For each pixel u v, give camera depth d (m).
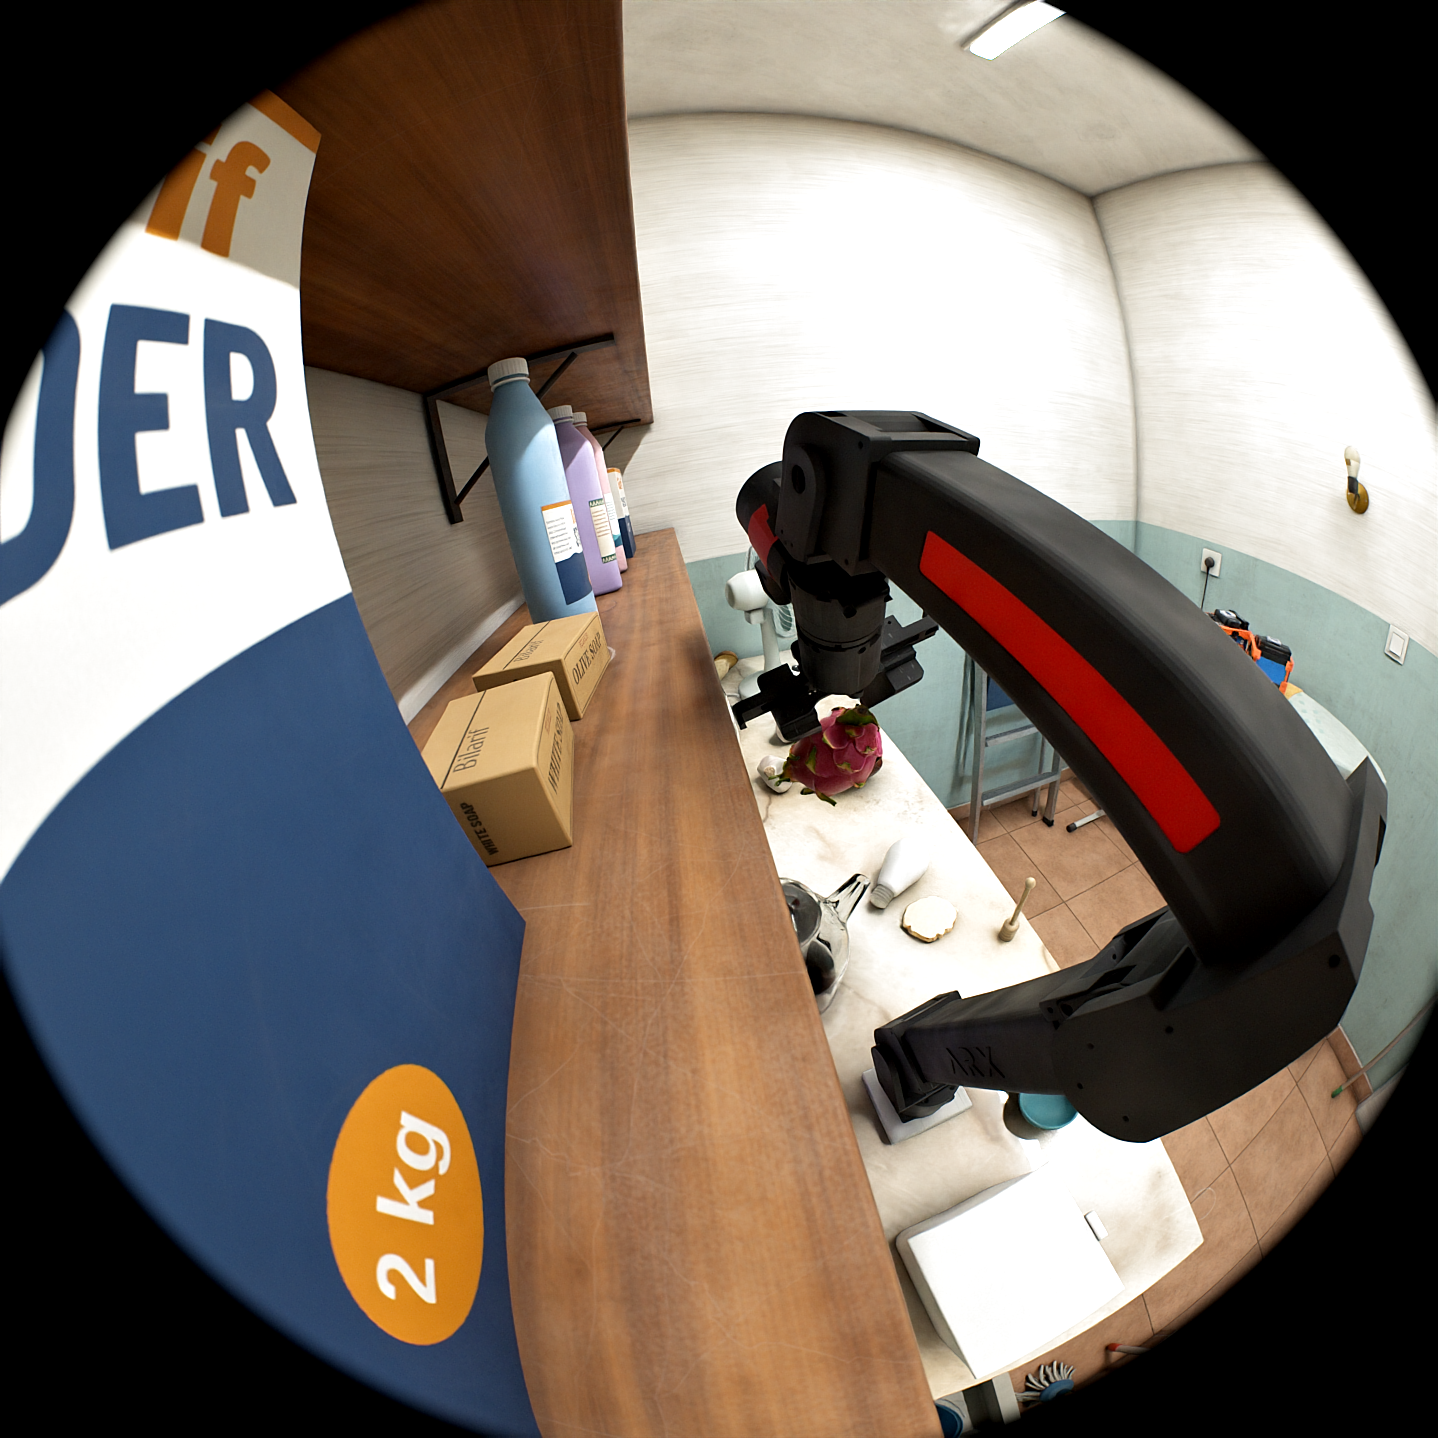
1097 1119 0.074
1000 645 0.122
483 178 0.085
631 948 0.119
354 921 0.059
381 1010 0.056
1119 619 0.082
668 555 0.714
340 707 0.070
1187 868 0.069
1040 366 0.984
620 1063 0.088
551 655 0.240
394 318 0.173
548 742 0.173
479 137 0.059
